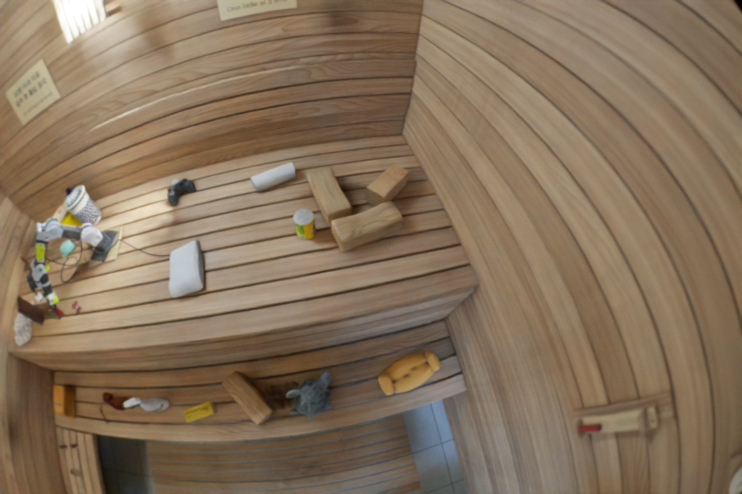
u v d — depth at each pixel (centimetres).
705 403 13.3
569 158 48.5
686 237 22.6
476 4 57.0
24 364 78.1
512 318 81.4
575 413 50.2
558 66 41.8
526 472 69.5
